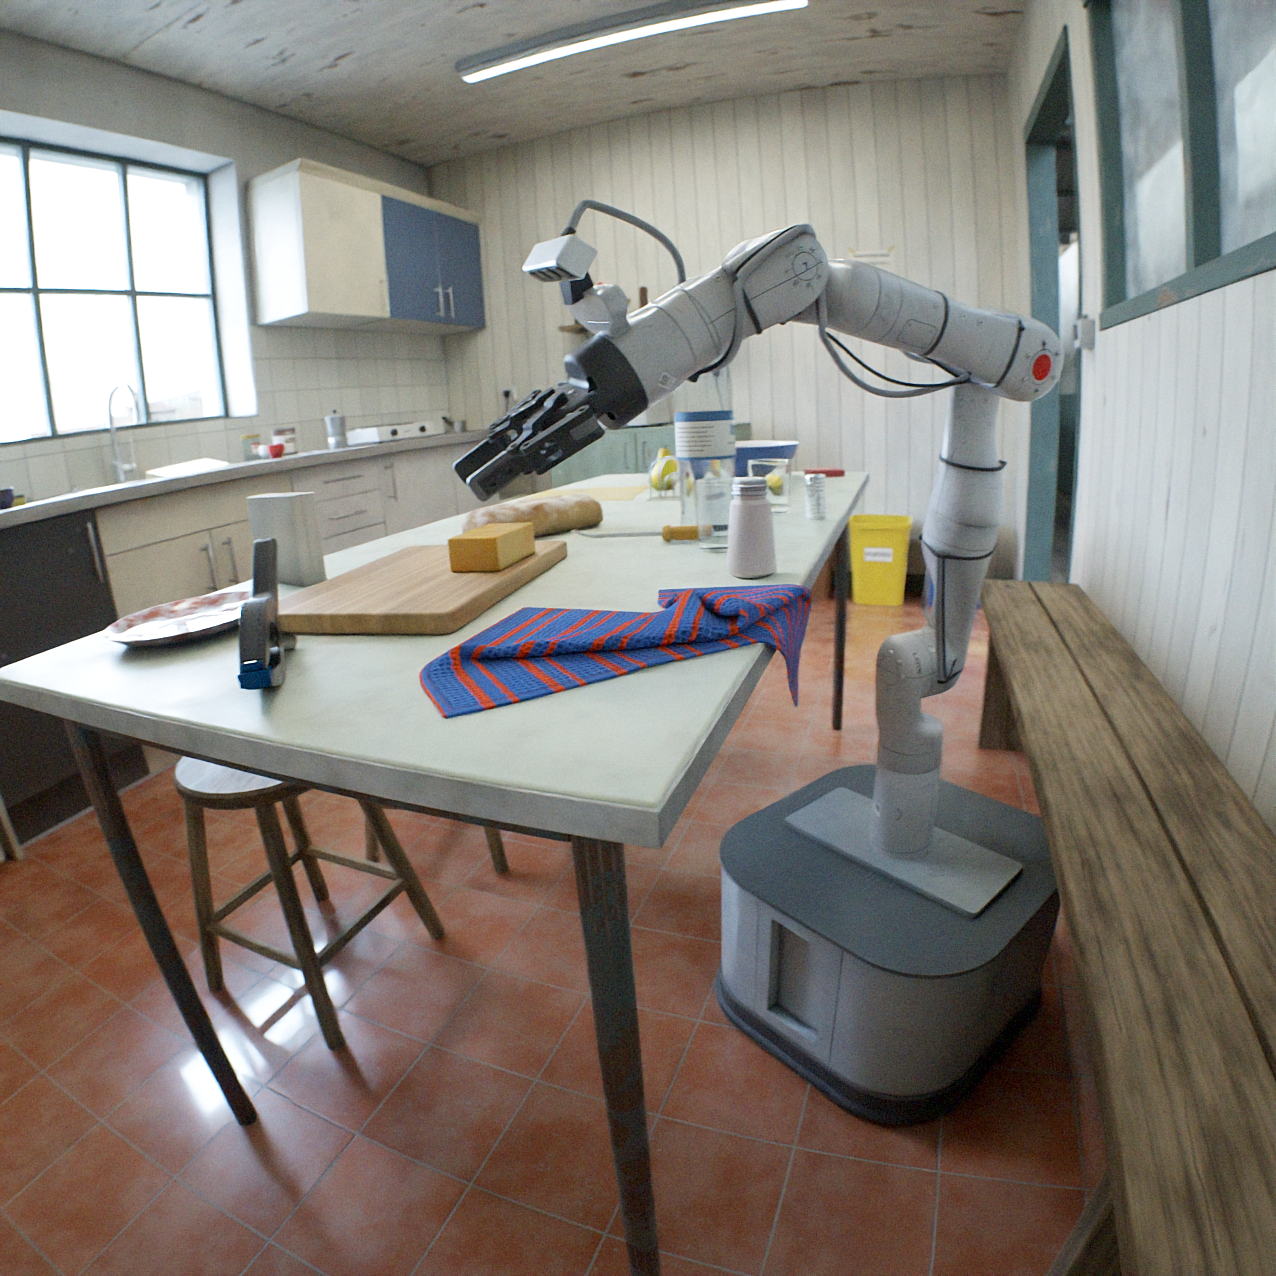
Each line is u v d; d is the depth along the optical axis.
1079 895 0.670
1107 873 0.695
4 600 1.511
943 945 0.829
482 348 4.023
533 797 0.383
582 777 0.390
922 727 0.925
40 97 1.726
